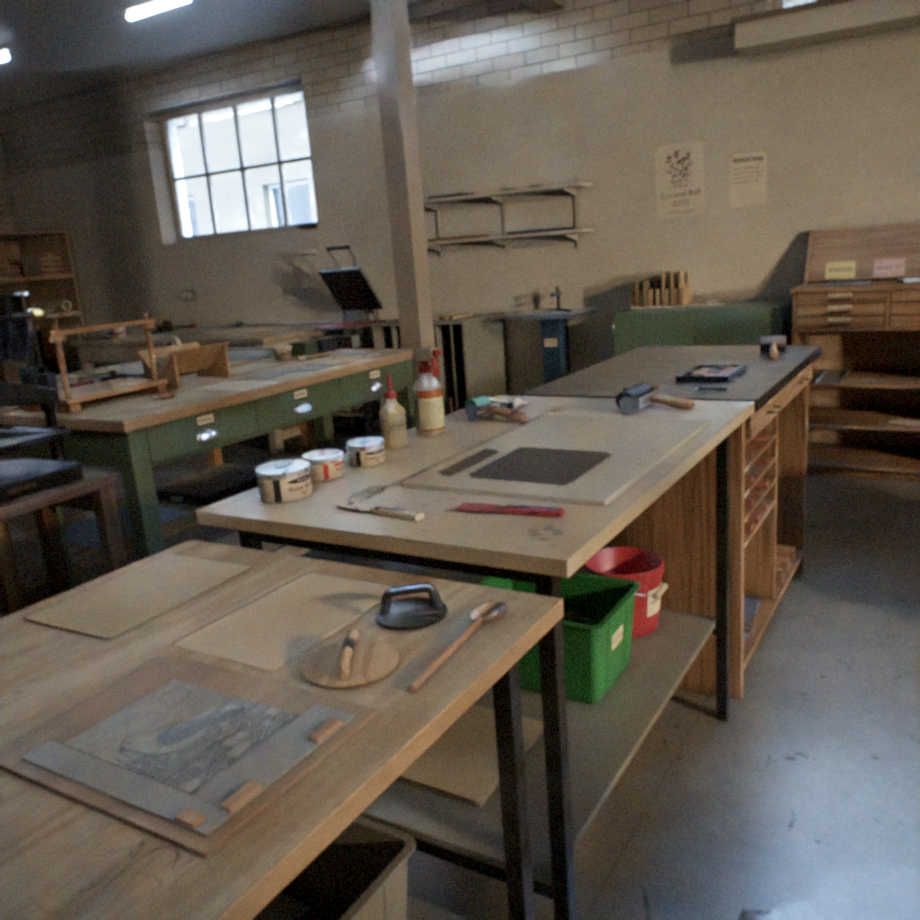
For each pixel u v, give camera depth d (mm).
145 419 2689
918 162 4408
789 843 1865
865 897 1700
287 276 6804
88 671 1068
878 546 3523
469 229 5855
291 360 3935
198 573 1371
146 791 794
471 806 1605
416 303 4010
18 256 8455
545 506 1434
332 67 6104
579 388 2574
